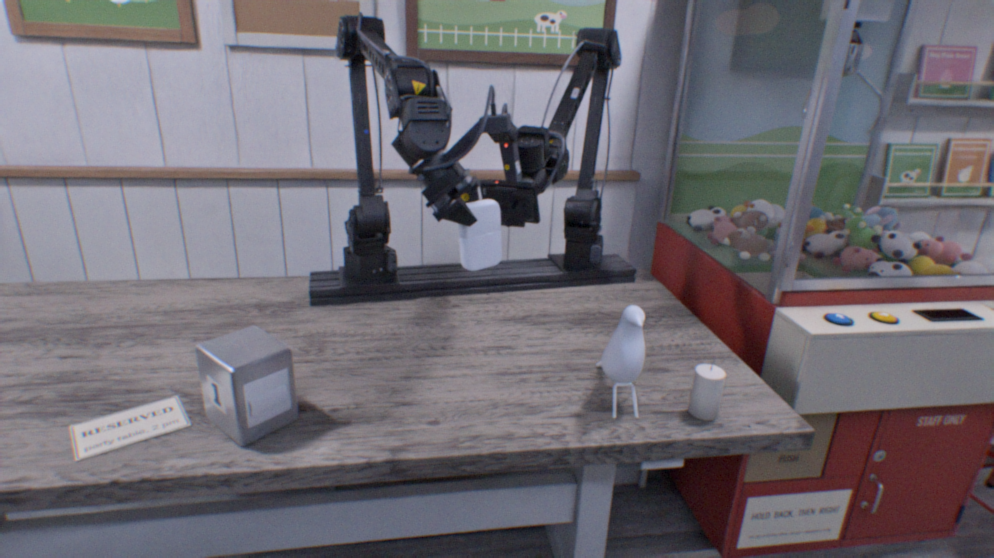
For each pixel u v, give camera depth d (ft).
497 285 4.992
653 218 6.877
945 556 5.810
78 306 4.451
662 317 4.682
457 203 2.952
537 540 5.750
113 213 5.768
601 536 4.916
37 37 5.308
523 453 3.122
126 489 2.824
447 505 4.652
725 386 3.784
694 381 3.426
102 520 4.249
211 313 4.429
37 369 3.652
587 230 5.084
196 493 2.892
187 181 5.770
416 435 3.194
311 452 3.036
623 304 4.878
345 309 4.581
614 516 6.079
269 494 5.772
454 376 3.756
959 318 4.444
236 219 5.970
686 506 6.254
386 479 3.042
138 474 2.848
